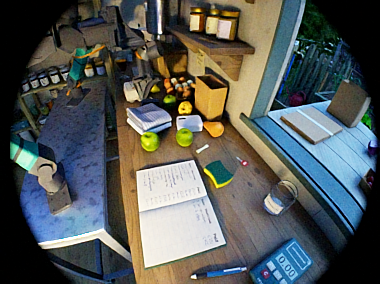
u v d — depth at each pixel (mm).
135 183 541
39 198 440
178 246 401
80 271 618
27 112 1219
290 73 3870
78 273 598
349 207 393
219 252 403
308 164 509
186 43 932
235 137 743
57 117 748
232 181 568
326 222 427
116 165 1690
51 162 396
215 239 419
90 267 1005
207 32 658
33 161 359
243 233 441
